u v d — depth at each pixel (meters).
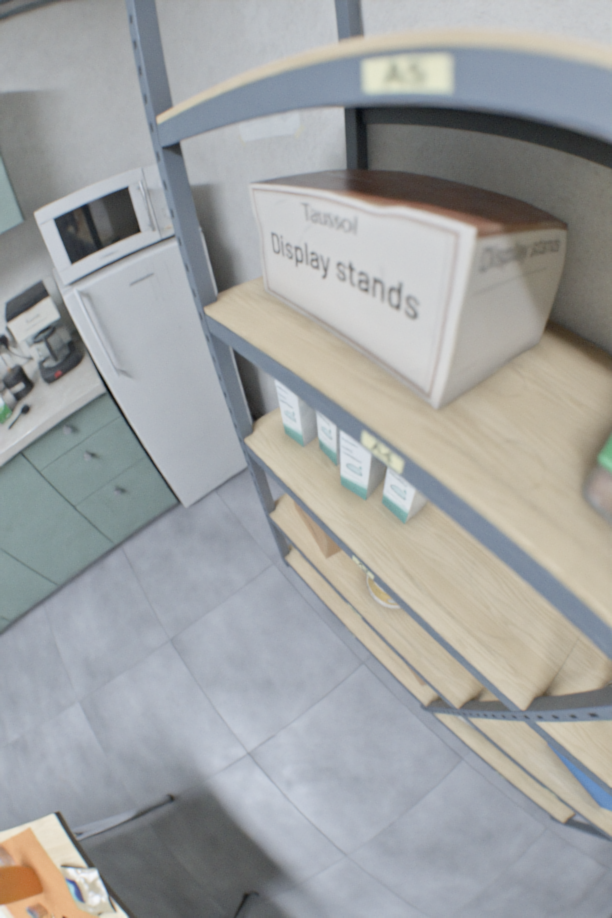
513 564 0.288
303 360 0.440
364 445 0.399
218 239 1.266
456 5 0.186
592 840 0.484
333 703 1.155
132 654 1.305
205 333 0.629
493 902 0.433
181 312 1.104
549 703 0.367
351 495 0.728
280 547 1.365
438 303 0.289
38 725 1.033
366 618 0.912
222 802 0.900
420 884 0.590
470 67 0.085
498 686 0.458
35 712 1.074
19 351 1.201
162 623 1.399
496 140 0.359
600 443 0.317
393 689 1.165
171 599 1.471
